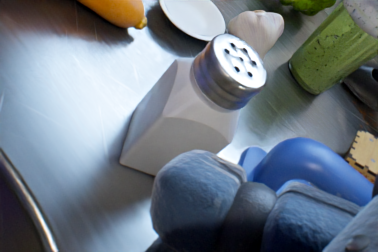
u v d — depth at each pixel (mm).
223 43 170
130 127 197
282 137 298
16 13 205
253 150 212
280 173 177
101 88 209
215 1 403
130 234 160
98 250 150
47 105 177
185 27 315
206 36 303
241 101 163
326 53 366
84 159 169
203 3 353
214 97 159
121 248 154
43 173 155
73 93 193
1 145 154
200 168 59
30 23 206
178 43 296
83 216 153
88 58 219
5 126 159
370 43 345
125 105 213
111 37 248
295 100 360
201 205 53
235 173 60
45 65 193
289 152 181
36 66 189
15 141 157
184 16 329
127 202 168
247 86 157
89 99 198
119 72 229
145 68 248
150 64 255
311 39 388
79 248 147
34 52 194
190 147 174
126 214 164
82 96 196
